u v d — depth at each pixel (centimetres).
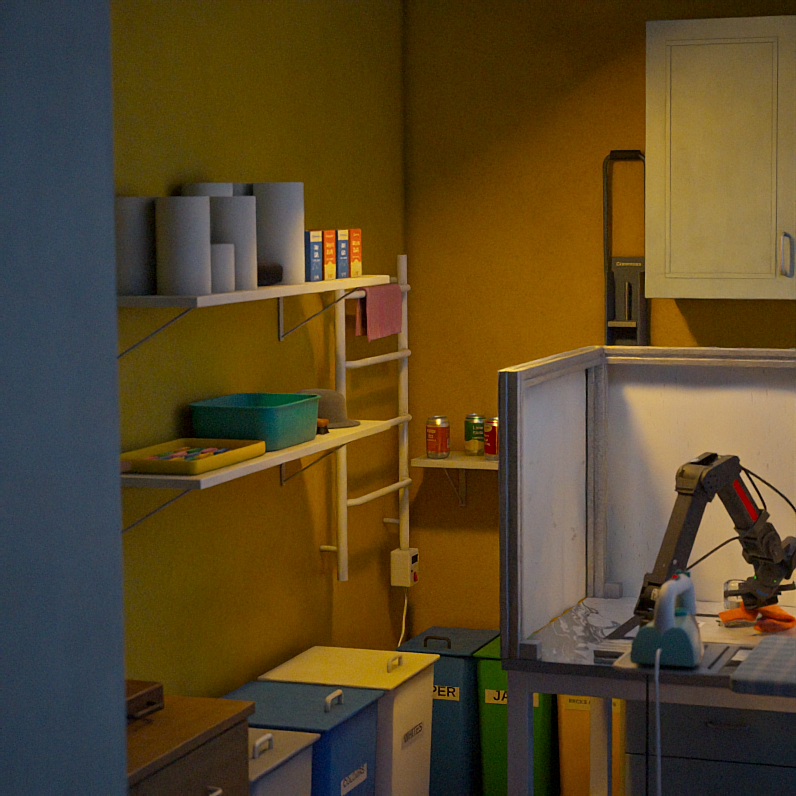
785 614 471.3
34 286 241.8
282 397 478.3
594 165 574.3
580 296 579.2
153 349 445.0
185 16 455.7
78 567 253.6
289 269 455.8
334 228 542.8
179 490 458.8
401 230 591.9
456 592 600.1
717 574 499.9
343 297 503.2
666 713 520.2
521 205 582.4
